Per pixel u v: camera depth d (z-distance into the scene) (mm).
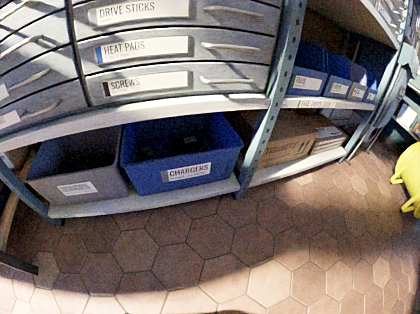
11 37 97
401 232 389
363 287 279
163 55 232
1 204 282
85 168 536
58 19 128
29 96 182
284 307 315
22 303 162
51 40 144
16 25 90
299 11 193
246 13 185
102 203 473
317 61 358
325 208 589
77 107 241
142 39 202
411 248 288
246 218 570
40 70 166
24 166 456
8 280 193
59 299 254
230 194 649
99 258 412
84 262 389
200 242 499
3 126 180
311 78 337
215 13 200
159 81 261
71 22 146
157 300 342
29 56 140
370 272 314
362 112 664
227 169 530
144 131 660
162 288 374
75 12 134
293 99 346
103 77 224
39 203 371
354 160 835
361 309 210
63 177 352
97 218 522
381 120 564
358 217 527
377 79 504
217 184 565
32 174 347
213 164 490
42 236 405
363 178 712
